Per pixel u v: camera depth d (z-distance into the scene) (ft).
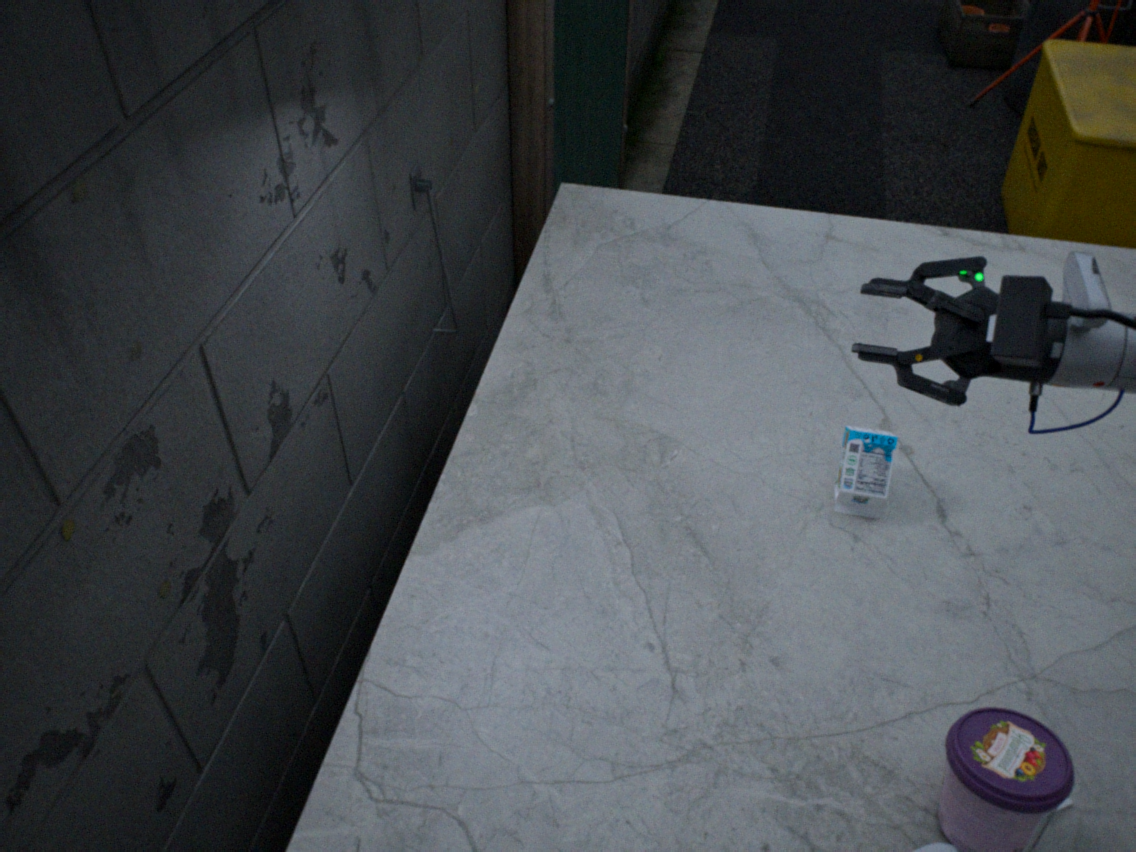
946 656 3.698
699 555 4.037
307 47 3.456
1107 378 2.730
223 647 3.564
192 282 2.971
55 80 2.263
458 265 5.748
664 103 12.608
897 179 11.252
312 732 4.604
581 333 5.112
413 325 5.114
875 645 3.729
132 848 3.155
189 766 3.451
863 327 5.185
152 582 3.019
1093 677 3.640
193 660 3.357
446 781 3.306
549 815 3.226
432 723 3.463
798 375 4.889
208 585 3.377
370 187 4.230
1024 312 2.488
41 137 2.248
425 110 4.758
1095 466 4.450
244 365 3.373
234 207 3.143
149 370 2.823
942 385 2.820
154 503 2.959
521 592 3.887
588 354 4.986
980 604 3.877
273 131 3.332
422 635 3.732
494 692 3.557
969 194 11.027
